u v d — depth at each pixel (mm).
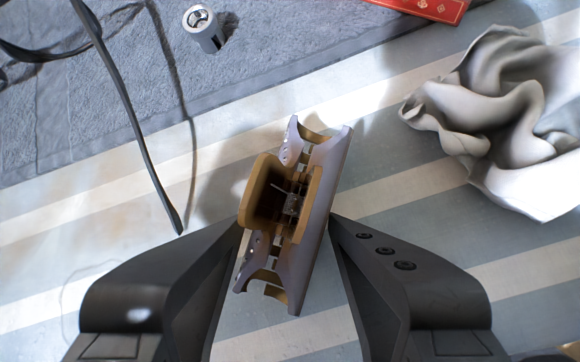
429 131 153
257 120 173
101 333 68
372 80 165
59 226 182
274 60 176
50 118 198
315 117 166
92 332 68
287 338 142
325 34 173
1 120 206
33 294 174
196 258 87
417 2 156
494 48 137
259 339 144
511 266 132
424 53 163
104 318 67
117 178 182
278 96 174
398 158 152
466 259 136
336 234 130
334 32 172
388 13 168
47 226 183
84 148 187
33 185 193
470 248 136
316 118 166
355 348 136
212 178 170
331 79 170
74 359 63
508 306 128
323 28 174
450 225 140
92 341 66
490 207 139
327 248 148
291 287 121
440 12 155
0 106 210
